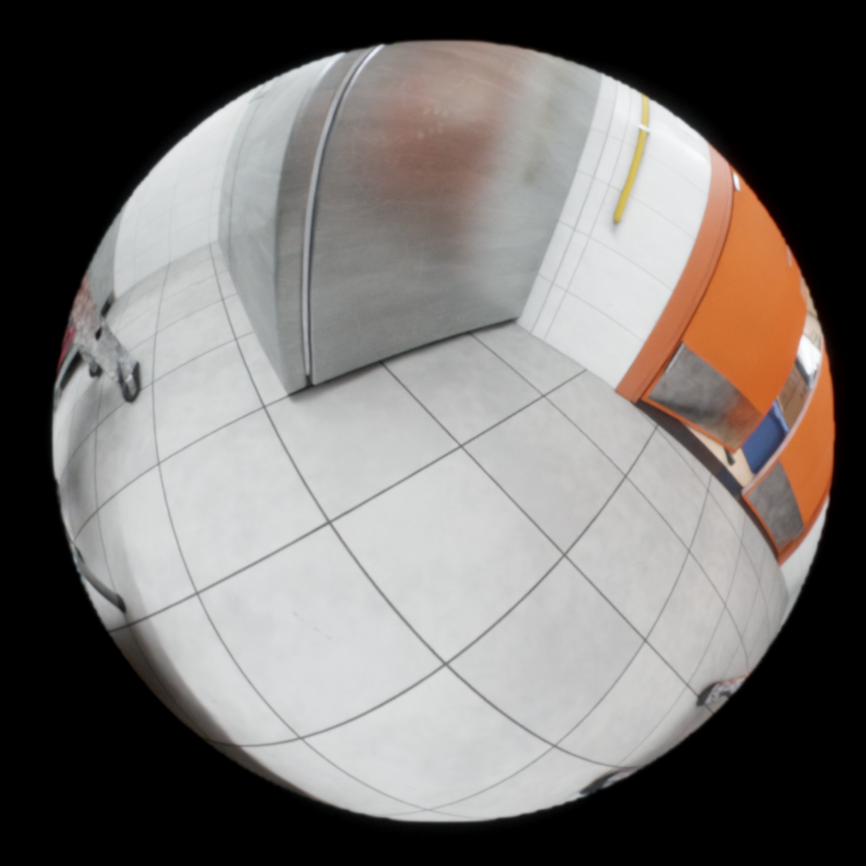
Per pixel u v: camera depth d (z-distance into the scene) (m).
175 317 0.762
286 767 0.156
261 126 0.285
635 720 0.301
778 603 0.424
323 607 0.422
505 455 0.687
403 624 0.435
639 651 0.433
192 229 1.042
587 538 0.595
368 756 0.250
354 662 0.375
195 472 0.492
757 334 0.569
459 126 0.354
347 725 0.292
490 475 0.647
